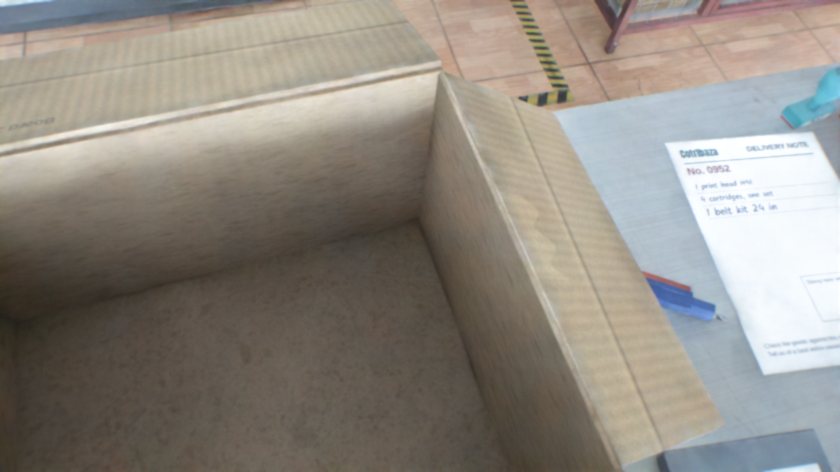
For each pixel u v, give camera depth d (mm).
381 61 315
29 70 328
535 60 1747
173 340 400
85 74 320
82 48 348
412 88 321
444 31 1781
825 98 515
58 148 276
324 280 430
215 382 388
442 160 349
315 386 391
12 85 314
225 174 333
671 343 304
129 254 371
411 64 310
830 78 502
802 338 436
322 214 404
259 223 389
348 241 447
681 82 1744
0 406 353
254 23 365
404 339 412
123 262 377
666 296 434
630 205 486
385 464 371
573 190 334
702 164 512
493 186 281
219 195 348
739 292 452
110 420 372
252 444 371
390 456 373
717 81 1757
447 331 417
